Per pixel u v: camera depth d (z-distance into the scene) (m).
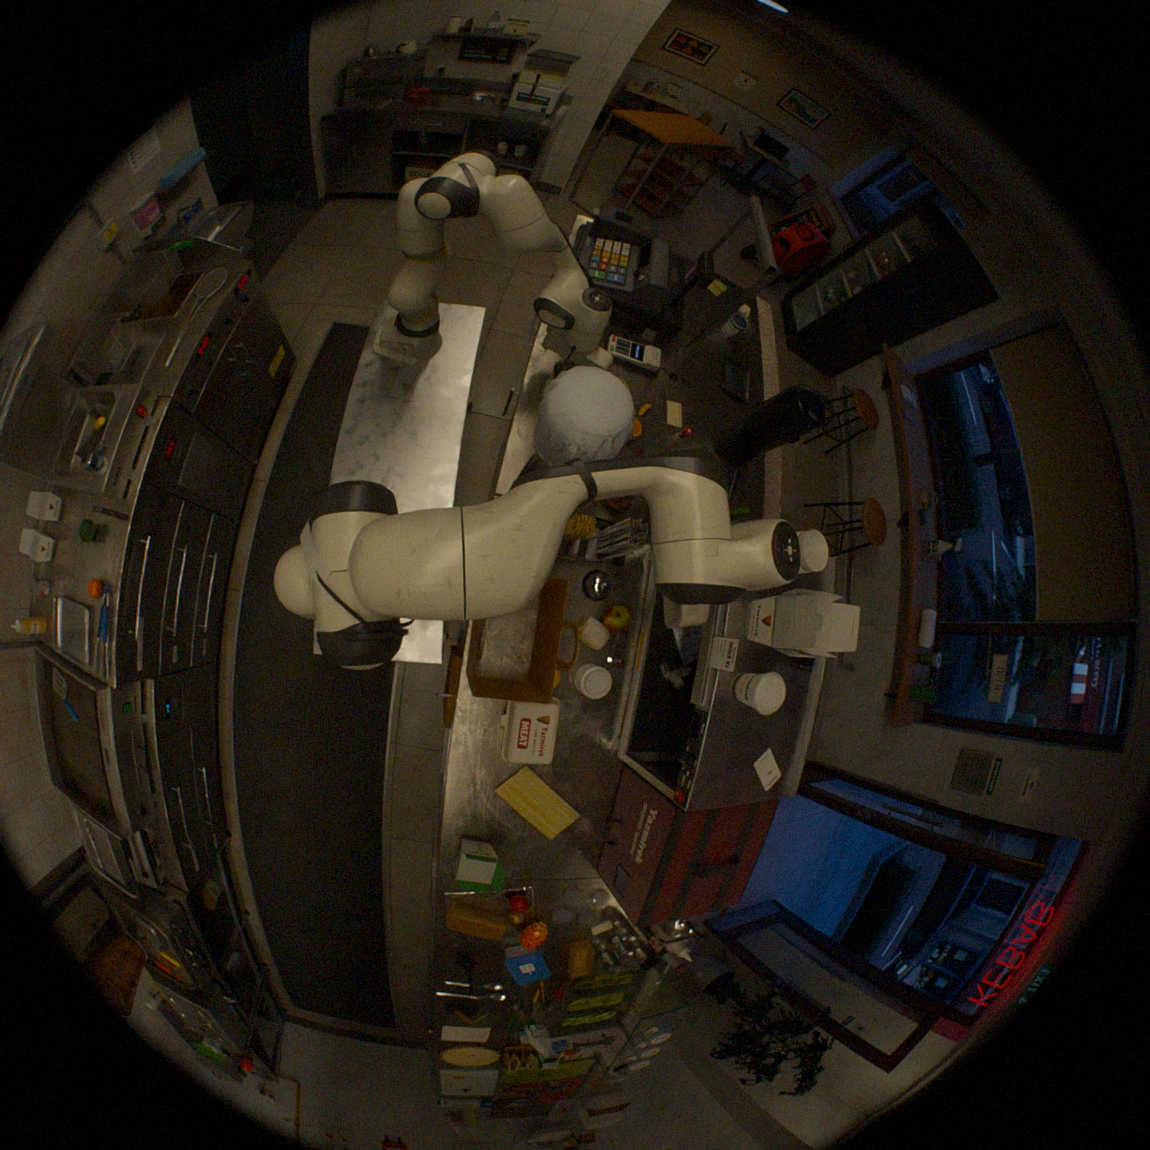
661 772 1.057
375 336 1.028
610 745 1.096
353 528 0.383
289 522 1.621
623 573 1.126
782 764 0.825
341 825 1.607
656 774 0.908
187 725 1.085
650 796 0.928
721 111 1.877
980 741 1.246
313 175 1.225
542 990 0.970
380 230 1.732
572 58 0.709
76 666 0.561
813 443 2.652
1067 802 0.508
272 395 1.417
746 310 1.348
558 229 0.623
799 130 1.731
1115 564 0.522
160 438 0.731
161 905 0.596
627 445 1.148
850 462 2.466
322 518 0.383
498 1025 0.911
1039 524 1.110
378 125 0.987
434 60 0.675
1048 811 0.614
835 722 2.372
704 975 1.979
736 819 0.870
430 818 1.754
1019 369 1.070
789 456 2.546
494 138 1.467
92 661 0.589
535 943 0.923
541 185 2.017
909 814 1.274
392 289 0.702
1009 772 0.981
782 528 0.412
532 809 1.013
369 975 1.503
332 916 1.507
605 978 1.093
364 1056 1.090
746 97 1.526
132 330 0.545
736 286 1.365
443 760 1.662
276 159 1.177
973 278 0.987
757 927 2.055
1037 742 0.885
